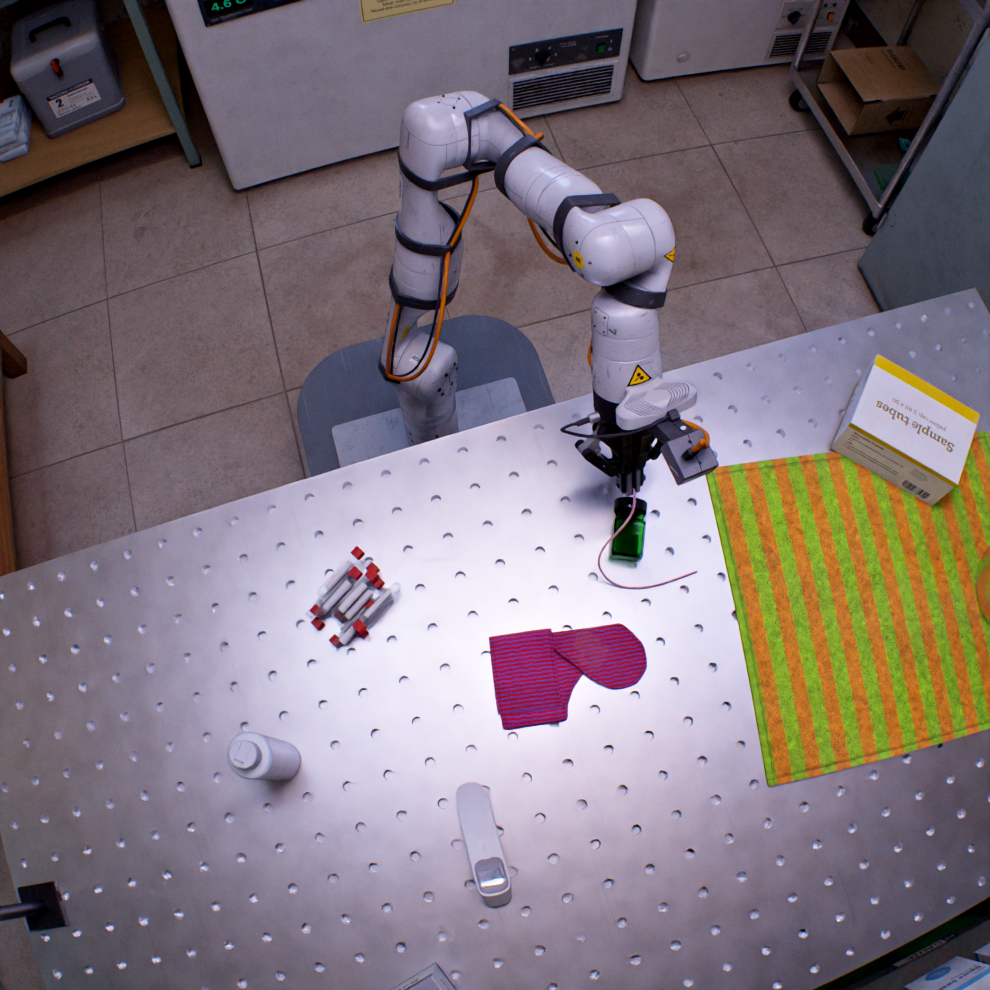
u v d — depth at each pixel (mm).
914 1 2048
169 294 2089
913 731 1025
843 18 2418
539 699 1038
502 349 1706
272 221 2158
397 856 981
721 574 1107
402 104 2049
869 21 2294
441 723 1034
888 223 1897
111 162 2236
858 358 1199
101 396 1997
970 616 1074
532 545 1107
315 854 979
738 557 1100
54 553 1869
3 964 1550
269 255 2124
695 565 1100
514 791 1009
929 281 1810
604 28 1979
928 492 1100
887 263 1958
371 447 1627
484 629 1072
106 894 951
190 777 1005
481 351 1704
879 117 2037
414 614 1077
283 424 1976
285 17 1676
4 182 2019
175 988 915
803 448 1153
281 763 920
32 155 2047
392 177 2203
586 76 2126
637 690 1049
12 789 988
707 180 2214
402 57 1899
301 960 935
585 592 1088
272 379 2012
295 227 2151
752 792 1008
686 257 2131
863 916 952
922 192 1723
